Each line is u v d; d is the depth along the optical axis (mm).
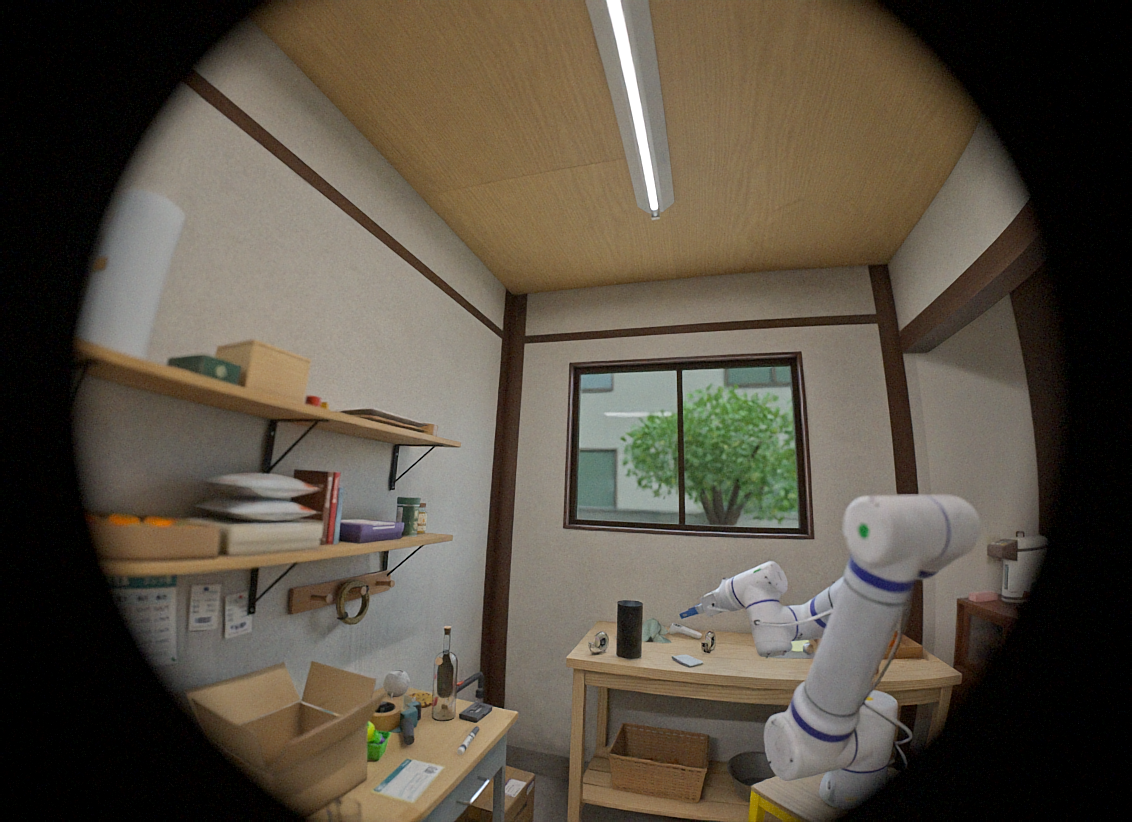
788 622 1158
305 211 1188
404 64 1141
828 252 2009
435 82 1208
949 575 1693
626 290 2433
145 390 765
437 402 1838
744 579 1271
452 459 1939
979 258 1281
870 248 1940
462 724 1210
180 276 850
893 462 1870
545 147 1471
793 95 1188
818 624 1125
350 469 1353
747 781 1569
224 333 959
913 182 1474
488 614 2200
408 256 1660
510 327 2581
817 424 2003
